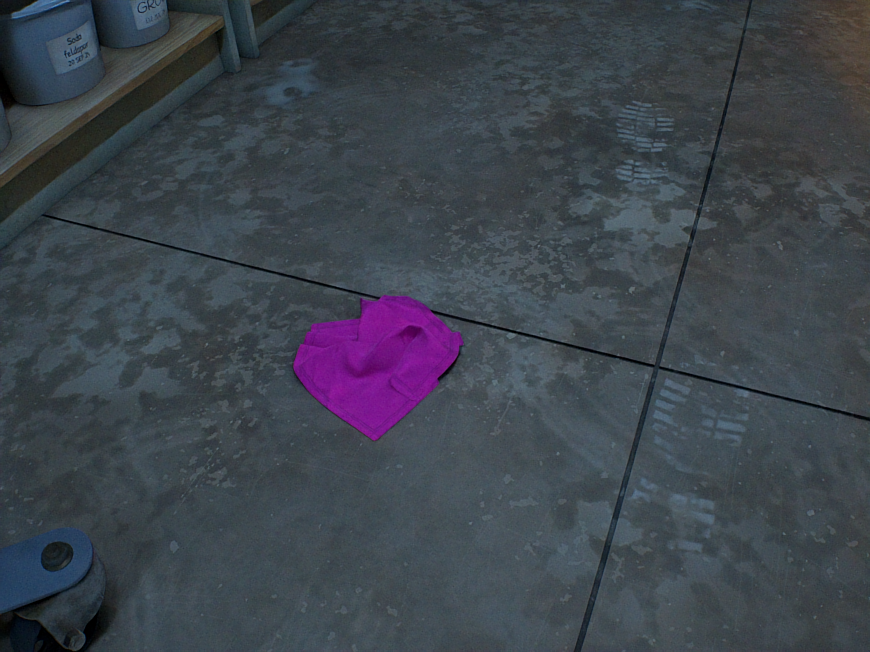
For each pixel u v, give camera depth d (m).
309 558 0.757
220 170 1.293
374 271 1.080
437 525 0.778
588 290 1.031
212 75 1.539
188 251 1.137
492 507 0.791
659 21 1.669
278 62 1.592
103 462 0.854
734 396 0.885
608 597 0.714
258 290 1.060
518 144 1.314
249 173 1.282
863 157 1.246
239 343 0.985
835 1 1.755
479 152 1.300
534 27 1.667
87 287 1.081
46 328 1.021
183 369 0.955
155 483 0.830
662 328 0.972
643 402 0.885
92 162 1.297
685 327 0.971
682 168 1.238
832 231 1.103
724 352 0.937
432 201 1.200
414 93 1.466
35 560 0.645
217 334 0.999
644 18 1.683
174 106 1.457
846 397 0.875
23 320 1.035
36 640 0.646
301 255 1.114
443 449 0.847
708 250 1.082
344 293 1.048
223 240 1.148
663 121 1.350
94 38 1.255
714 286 1.026
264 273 1.087
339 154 1.315
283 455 0.851
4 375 0.960
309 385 0.921
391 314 0.995
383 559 0.753
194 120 1.425
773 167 1.230
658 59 1.530
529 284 1.045
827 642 0.665
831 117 1.345
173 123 1.421
